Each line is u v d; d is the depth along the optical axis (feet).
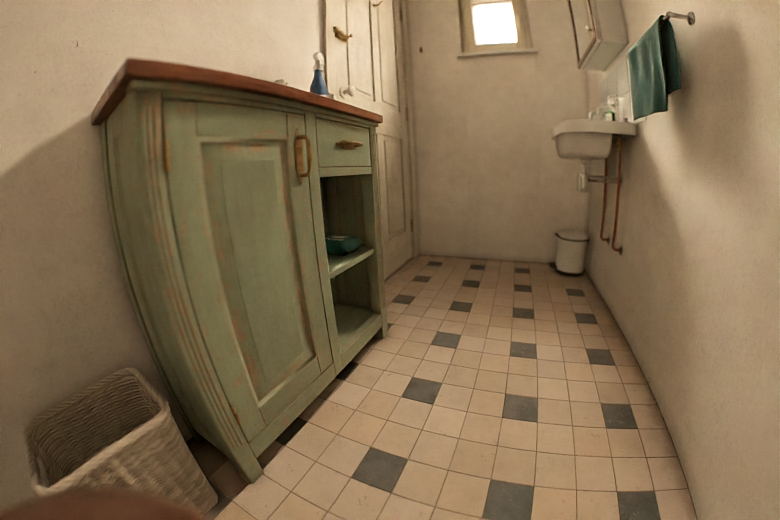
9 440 0.521
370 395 2.616
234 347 1.558
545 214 5.782
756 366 0.752
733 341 1.017
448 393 2.575
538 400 2.302
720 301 1.229
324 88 2.781
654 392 1.935
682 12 1.153
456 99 5.880
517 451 1.805
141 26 1.237
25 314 0.818
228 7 1.866
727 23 0.717
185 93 1.114
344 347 2.835
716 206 1.316
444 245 6.974
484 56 5.323
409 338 3.603
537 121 5.308
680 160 1.797
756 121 0.762
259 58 2.370
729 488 0.591
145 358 1.617
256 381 1.738
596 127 2.863
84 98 1.044
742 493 0.476
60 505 0.209
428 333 3.690
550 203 5.673
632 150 2.923
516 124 5.515
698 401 1.236
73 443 0.912
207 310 1.386
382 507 1.474
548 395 2.338
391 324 3.978
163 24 1.390
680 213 1.866
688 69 1.366
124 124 1.011
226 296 1.534
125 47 1.191
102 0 0.883
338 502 1.506
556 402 2.227
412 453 1.925
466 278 5.503
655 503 0.988
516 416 2.165
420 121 6.364
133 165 0.985
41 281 0.934
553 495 1.360
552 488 1.417
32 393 0.773
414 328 3.844
